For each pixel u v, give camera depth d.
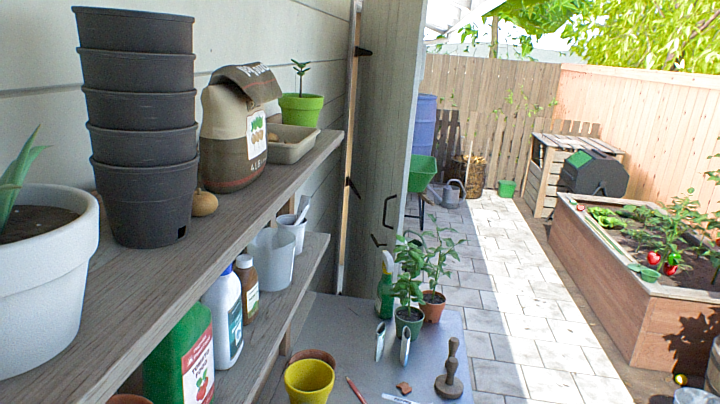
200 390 0.598
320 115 1.872
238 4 0.937
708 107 3.894
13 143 0.445
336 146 1.164
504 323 3.264
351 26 2.334
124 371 0.308
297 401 1.135
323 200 2.157
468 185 5.947
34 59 0.458
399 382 1.339
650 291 2.717
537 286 3.833
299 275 1.024
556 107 8.108
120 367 0.302
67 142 0.514
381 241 2.008
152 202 0.436
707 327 2.753
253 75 0.606
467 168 5.856
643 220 4.155
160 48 0.398
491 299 3.573
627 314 2.990
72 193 0.331
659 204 4.478
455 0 2.900
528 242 4.739
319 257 1.126
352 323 1.605
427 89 8.491
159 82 0.405
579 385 2.695
